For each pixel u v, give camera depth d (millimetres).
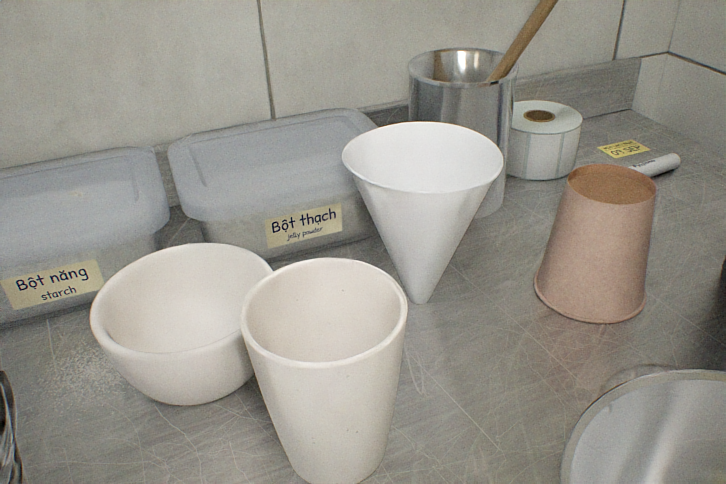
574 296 431
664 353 407
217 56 553
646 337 419
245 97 582
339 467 317
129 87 540
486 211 545
